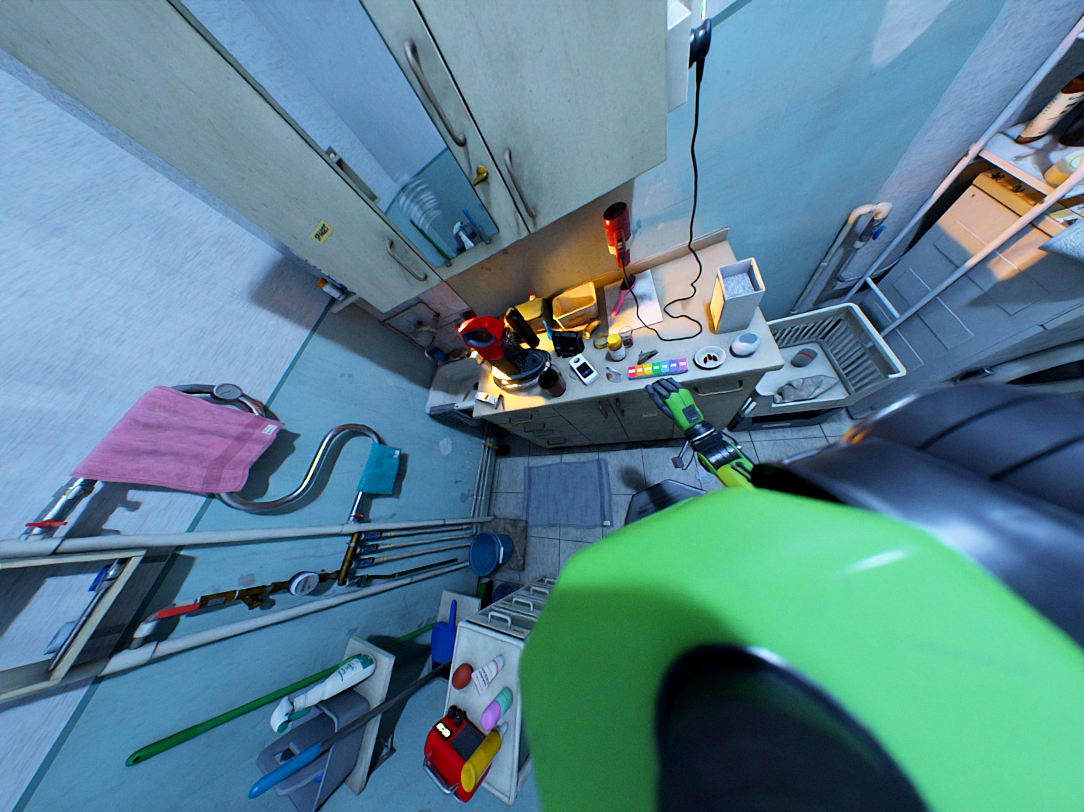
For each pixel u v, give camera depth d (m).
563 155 0.408
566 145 0.397
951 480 0.093
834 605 0.075
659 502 1.144
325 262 0.611
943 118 0.580
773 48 0.500
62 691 0.524
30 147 0.574
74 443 0.571
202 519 0.713
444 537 1.397
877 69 0.519
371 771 0.703
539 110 0.362
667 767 0.059
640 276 0.952
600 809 0.080
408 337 1.418
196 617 0.681
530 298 1.067
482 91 0.347
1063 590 0.071
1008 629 0.062
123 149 0.684
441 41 0.311
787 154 0.647
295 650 0.843
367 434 1.156
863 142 0.622
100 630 0.566
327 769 0.617
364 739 0.698
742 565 0.092
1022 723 0.057
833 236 0.835
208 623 0.697
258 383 0.856
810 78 0.533
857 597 0.074
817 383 1.021
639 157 0.407
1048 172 0.511
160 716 0.615
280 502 0.806
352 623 0.999
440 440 1.543
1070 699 0.055
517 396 1.005
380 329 1.290
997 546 0.079
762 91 0.551
